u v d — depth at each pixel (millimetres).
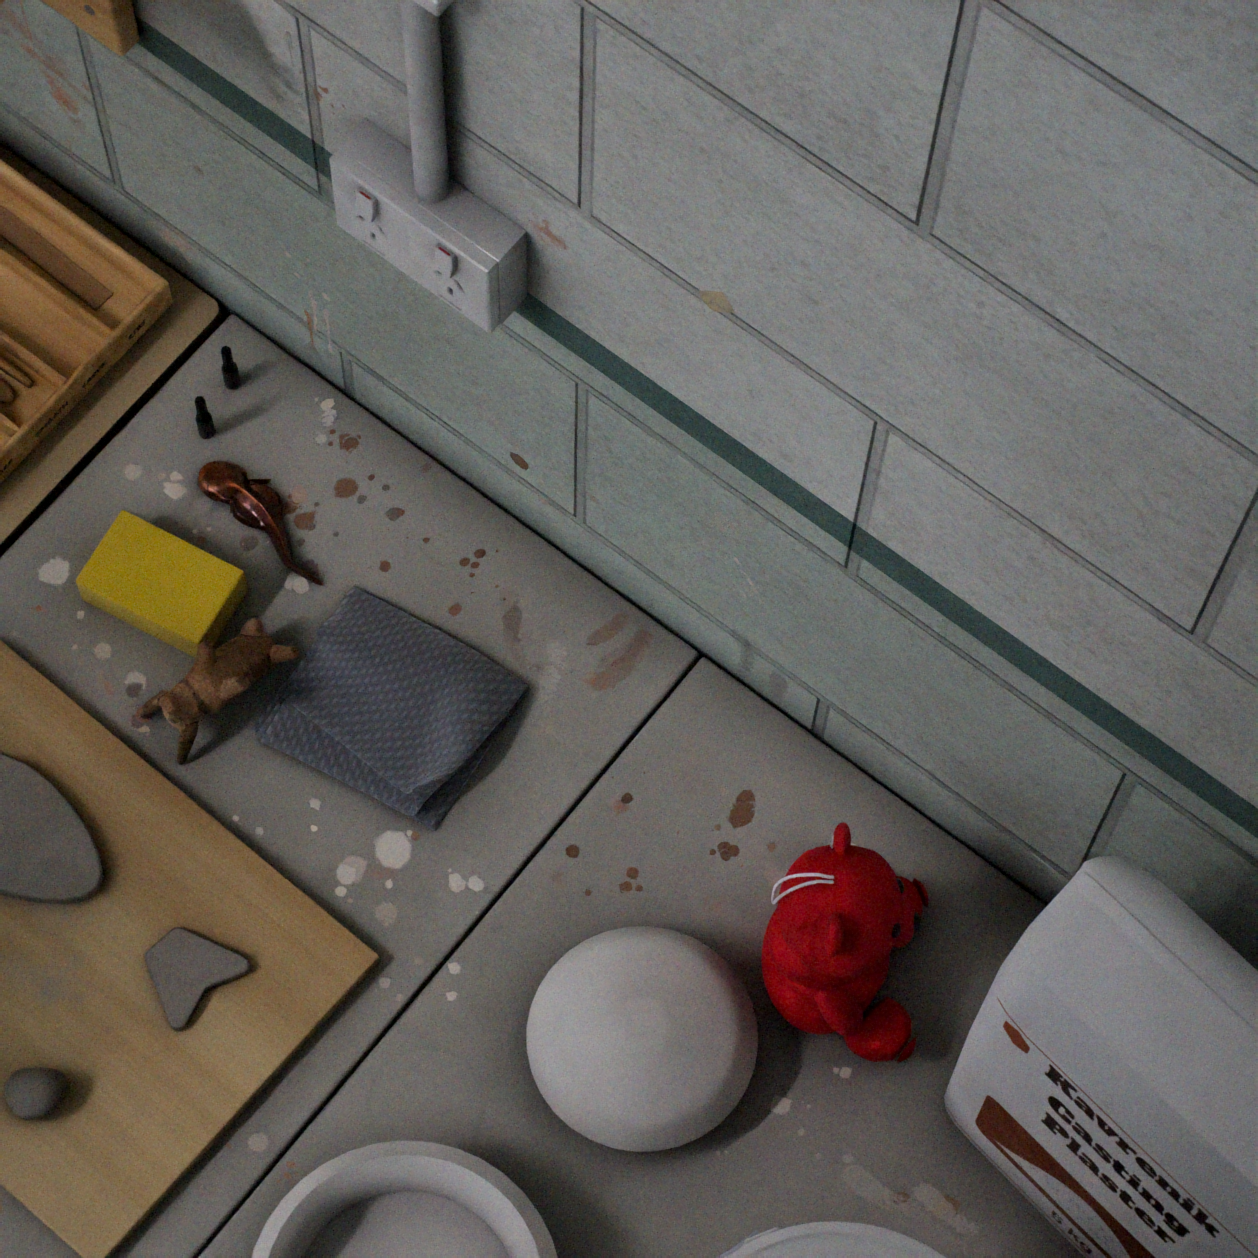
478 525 2185
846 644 1980
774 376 1752
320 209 1997
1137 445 1545
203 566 2134
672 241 1707
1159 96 1309
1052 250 1458
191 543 2176
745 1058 2010
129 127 2105
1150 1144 1757
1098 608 1710
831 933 1915
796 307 1671
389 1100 2032
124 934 2057
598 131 1664
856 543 1853
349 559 2174
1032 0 1316
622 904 2085
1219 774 1771
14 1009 2037
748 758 2125
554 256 1821
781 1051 2050
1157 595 1653
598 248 1774
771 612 2021
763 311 1700
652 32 1546
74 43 2054
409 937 2073
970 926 2084
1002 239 1479
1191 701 1723
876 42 1420
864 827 2108
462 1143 2023
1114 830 1929
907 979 2070
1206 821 1831
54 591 2160
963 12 1356
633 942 2026
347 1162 1961
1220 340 1423
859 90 1461
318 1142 2021
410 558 2175
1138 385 1501
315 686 2130
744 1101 2037
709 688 2143
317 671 2131
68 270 2245
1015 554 1726
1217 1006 1725
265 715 2128
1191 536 1580
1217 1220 1754
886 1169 2022
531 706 2136
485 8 1641
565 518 2133
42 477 2192
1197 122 1305
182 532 2178
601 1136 1995
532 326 1920
